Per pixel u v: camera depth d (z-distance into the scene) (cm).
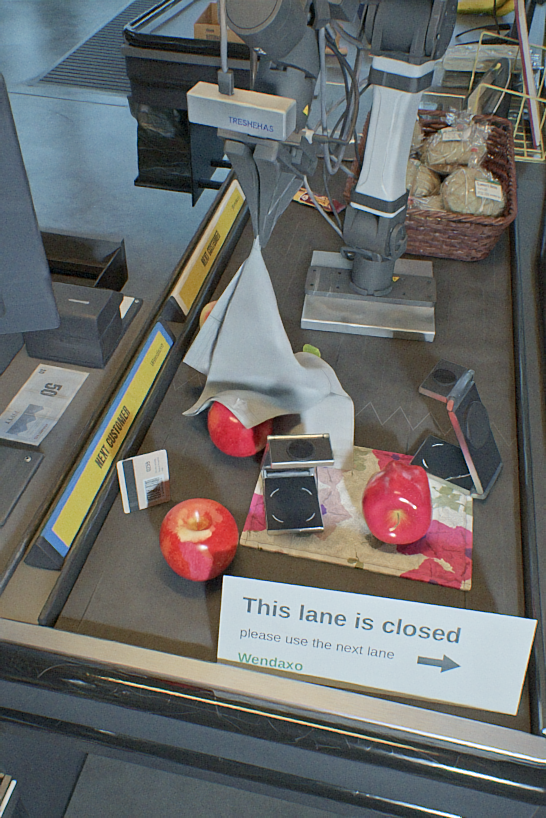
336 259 121.8
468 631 66.9
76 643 70.9
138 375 96.0
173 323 109.1
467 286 120.2
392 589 78.3
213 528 73.8
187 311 110.2
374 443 93.9
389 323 109.4
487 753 64.3
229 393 89.1
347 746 64.5
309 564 80.3
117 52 441.5
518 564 81.1
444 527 84.0
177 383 101.1
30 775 114.7
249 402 87.7
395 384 102.2
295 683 68.5
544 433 96.1
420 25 86.8
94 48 445.3
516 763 63.6
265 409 87.3
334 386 91.0
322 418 90.7
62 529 78.6
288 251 126.5
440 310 115.2
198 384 101.1
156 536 82.5
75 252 144.9
